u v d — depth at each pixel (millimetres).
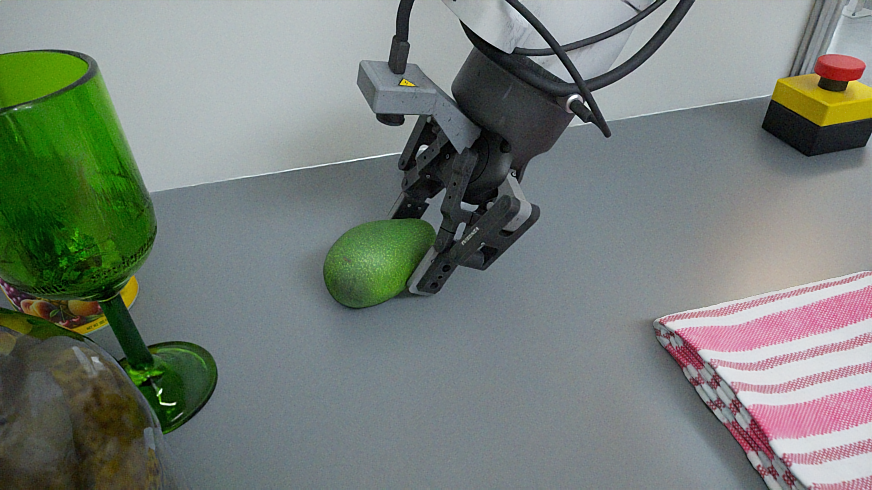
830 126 548
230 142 542
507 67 312
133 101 498
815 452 301
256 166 563
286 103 534
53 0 440
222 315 414
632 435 328
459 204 366
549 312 407
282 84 523
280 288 435
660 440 325
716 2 590
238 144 545
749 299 390
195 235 492
